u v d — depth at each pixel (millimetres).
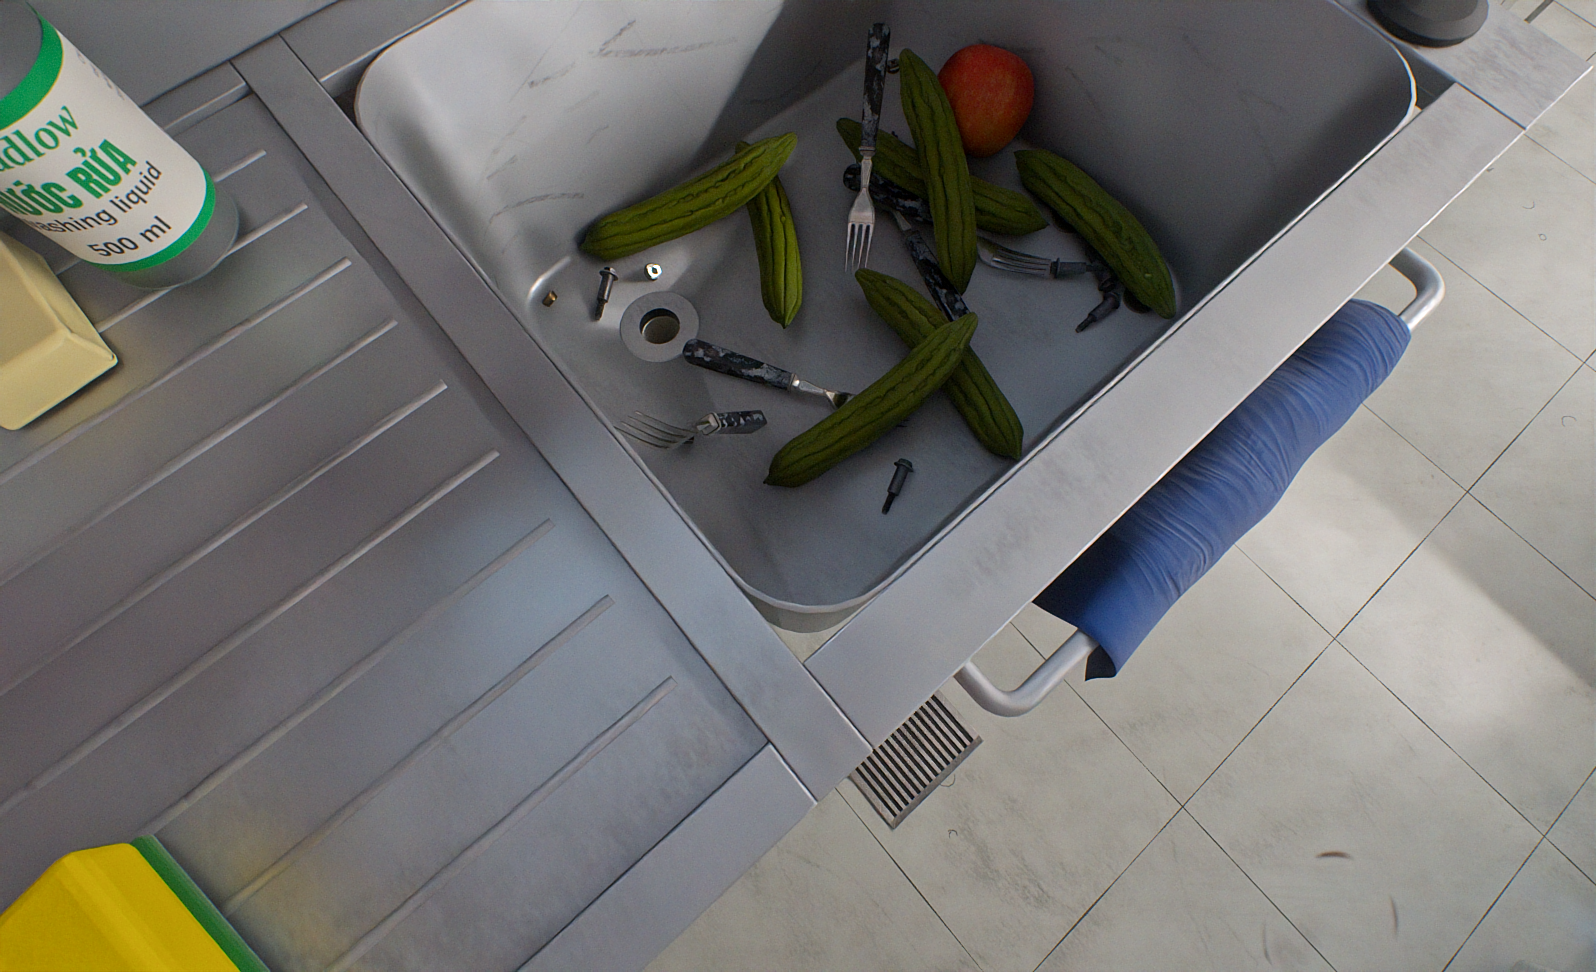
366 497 302
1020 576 287
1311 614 1138
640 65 480
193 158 324
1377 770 1068
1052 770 1065
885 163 557
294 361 321
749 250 570
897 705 272
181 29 343
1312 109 423
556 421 306
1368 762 1071
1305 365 357
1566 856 1034
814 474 491
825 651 278
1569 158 1419
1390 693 1102
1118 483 299
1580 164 1415
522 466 306
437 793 267
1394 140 356
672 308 553
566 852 261
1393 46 376
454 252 332
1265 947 996
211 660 279
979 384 499
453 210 448
